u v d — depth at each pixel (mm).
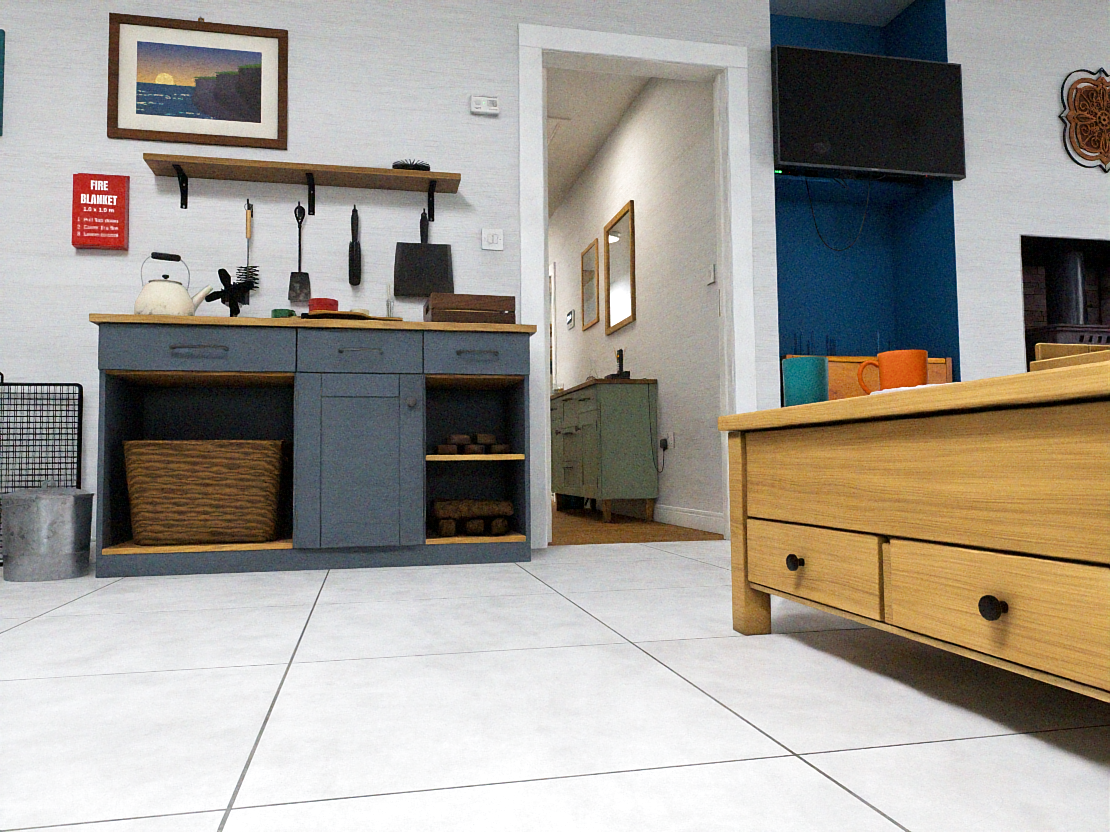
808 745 949
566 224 6815
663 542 3386
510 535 2785
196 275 3003
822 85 3541
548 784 842
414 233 3184
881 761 896
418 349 2699
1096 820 744
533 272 3258
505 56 3305
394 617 1779
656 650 1438
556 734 997
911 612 1082
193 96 3030
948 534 1017
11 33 2918
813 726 1017
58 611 1902
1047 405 947
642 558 2827
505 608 1875
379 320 2808
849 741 961
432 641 1532
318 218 3109
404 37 3221
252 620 1763
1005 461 926
